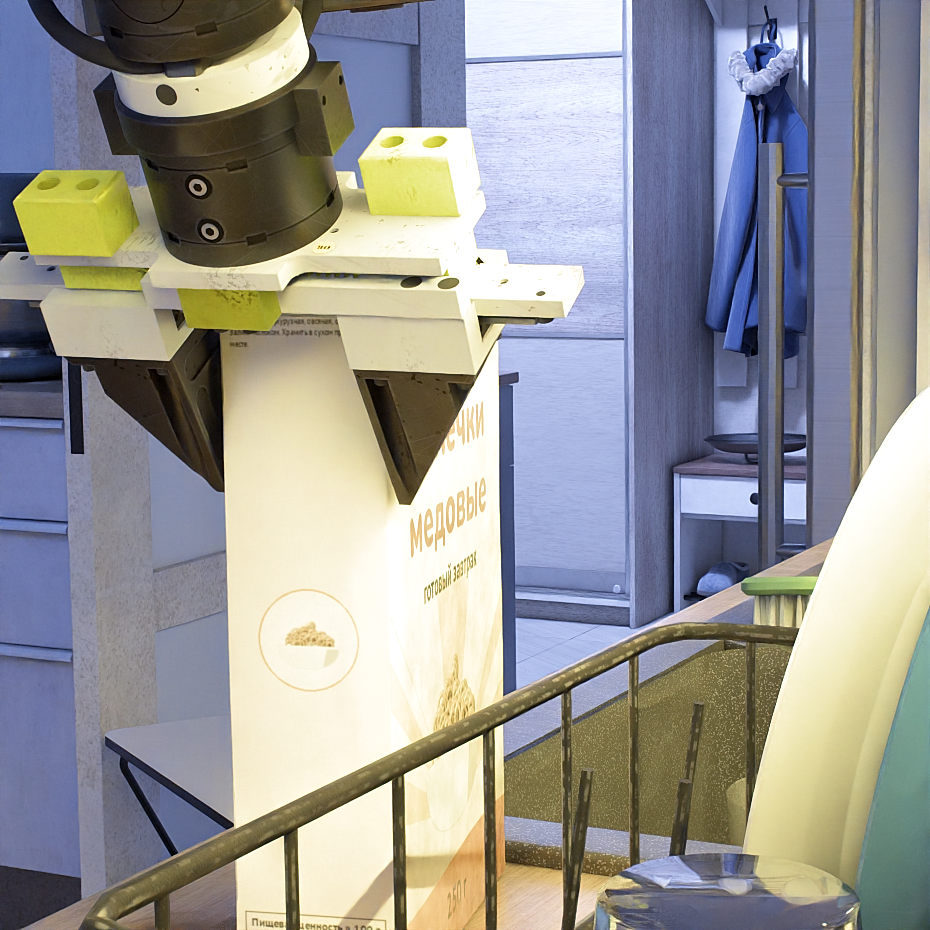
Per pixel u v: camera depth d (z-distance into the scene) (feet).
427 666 2.507
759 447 6.730
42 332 11.361
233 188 2.080
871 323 6.417
